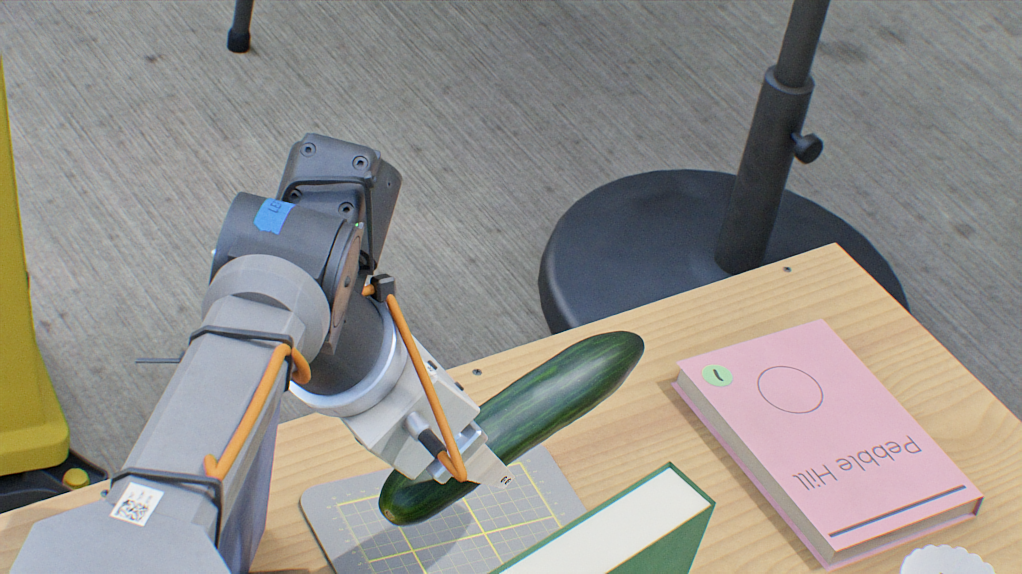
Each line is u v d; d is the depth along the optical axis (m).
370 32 3.133
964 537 1.460
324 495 1.395
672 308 1.595
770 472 1.450
